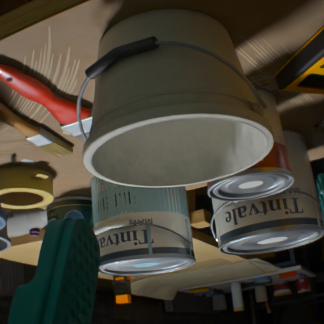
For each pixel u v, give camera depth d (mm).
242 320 7266
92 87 563
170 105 378
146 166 524
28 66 507
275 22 474
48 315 121
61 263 134
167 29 425
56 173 801
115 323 4061
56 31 457
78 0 426
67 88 558
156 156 531
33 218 1219
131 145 522
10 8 1294
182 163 531
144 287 2398
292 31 490
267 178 581
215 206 735
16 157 714
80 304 134
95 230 771
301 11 458
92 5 427
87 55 501
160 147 535
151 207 768
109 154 496
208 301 5852
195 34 427
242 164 497
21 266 3043
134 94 400
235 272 2342
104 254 765
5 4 1274
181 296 5172
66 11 430
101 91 434
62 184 852
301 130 733
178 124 543
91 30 462
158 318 4801
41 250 140
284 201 669
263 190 626
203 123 535
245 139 493
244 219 677
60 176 816
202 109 377
